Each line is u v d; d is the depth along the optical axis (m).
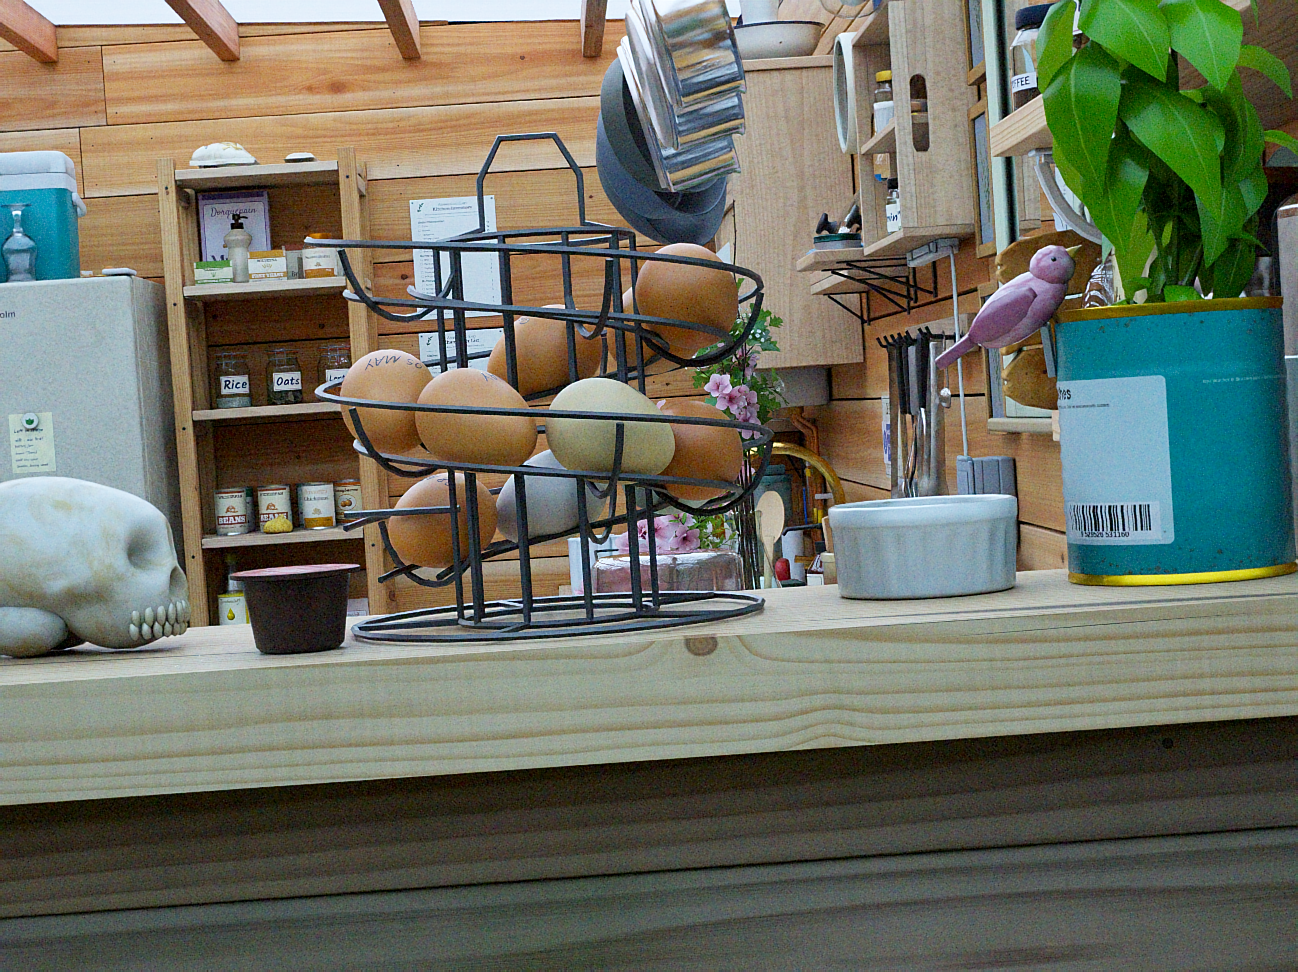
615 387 0.991
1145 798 0.998
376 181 6.013
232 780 0.952
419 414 1.001
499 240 1.020
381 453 1.018
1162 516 1.049
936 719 0.960
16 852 0.985
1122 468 1.056
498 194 6.023
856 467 4.951
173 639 1.109
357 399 1.002
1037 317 1.094
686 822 0.993
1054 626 0.960
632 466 0.991
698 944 0.997
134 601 1.039
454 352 6.029
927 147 3.642
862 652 0.958
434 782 0.989
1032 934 1.001
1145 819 0.998
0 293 5.347
